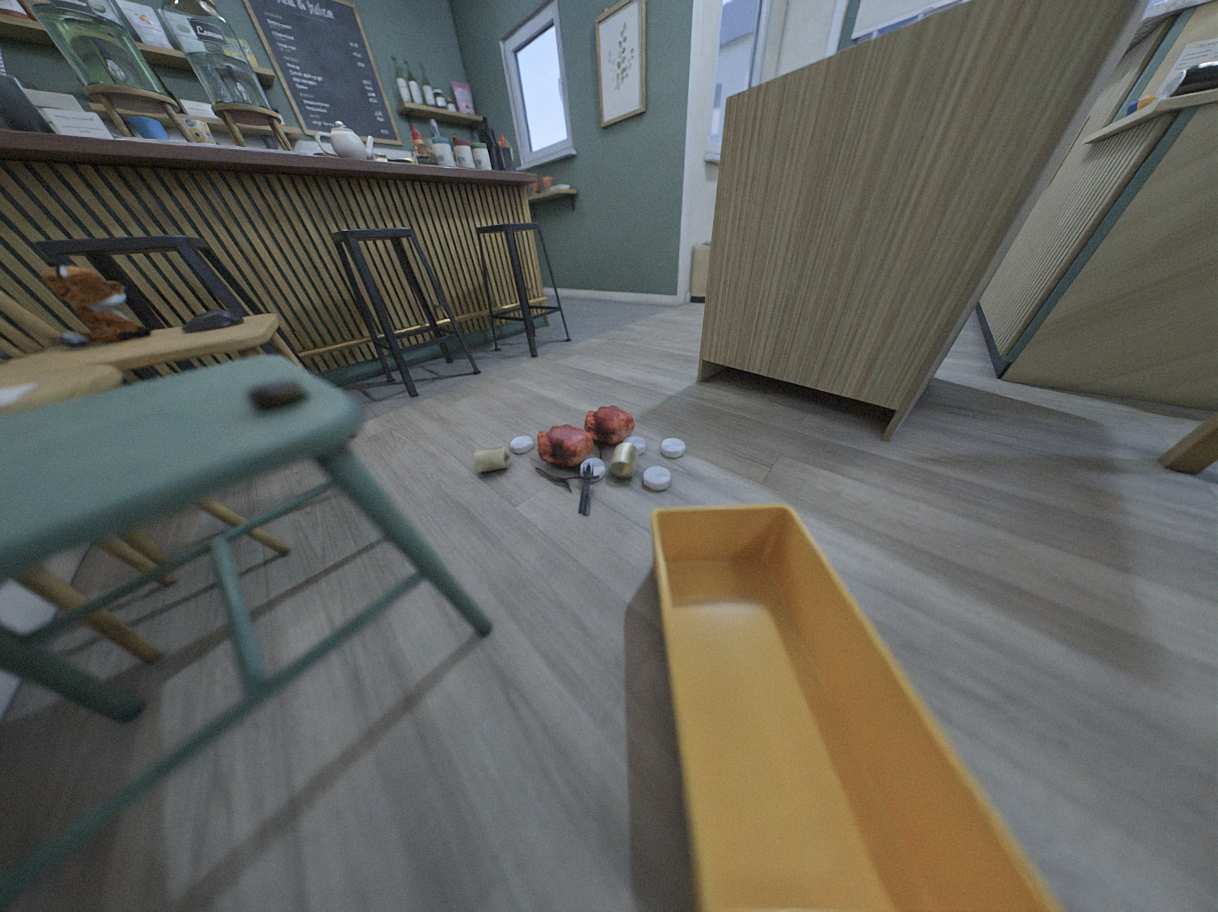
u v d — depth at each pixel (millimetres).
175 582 655
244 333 644
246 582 642
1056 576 535
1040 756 363
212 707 463
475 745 407
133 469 220
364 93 2574
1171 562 541
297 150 2420
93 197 961
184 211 1094
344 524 762
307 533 746
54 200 920
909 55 596
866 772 359
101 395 367
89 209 971
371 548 694
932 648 460
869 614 505
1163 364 913
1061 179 1314
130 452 242
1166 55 1001
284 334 1376
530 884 315
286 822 362
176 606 608
